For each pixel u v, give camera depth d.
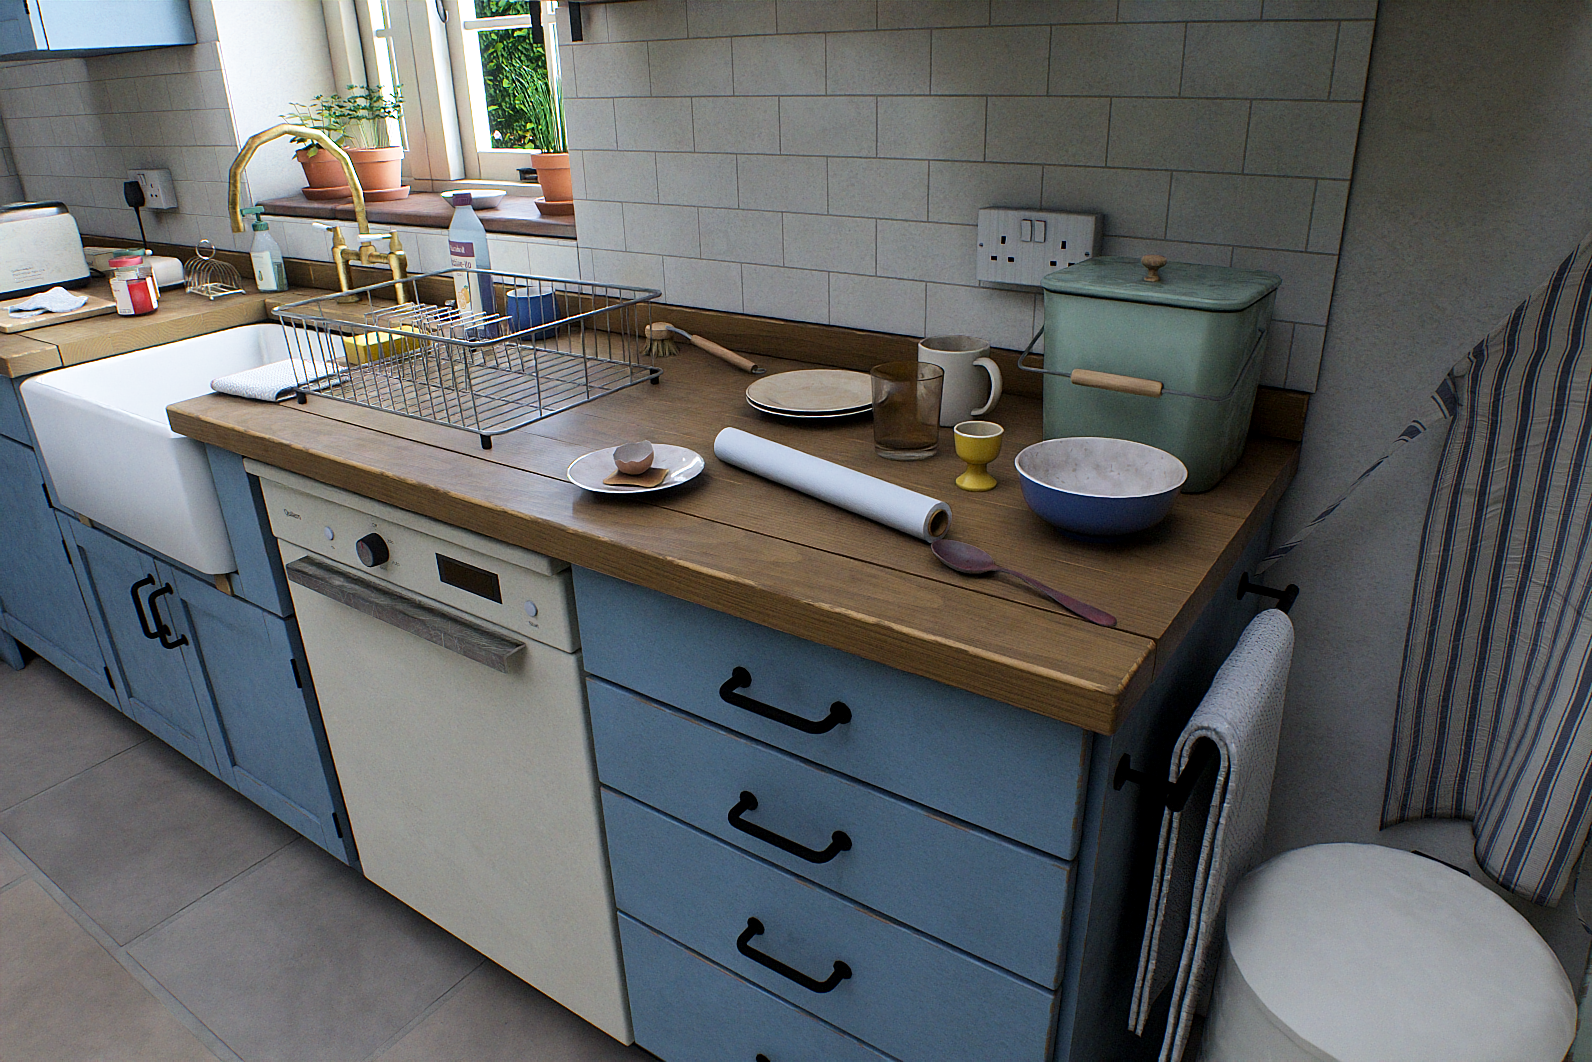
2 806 2.101
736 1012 1.228
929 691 0.881
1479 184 1.013
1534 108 0.964
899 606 0.861
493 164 2.218
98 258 2.533
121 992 1.661
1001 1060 0.995
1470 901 0.951
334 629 1.482
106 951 1.742
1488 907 0.946
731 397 1.398
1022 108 1.241
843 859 1.020
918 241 1.383
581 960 1.417
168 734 2.056
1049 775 0.841
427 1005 1.640
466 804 1.443
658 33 1.496
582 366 1.562
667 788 1.143
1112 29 1.151
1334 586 1.240
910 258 1.398
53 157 2.741
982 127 1.277
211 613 1.702
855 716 0.941
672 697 1.081
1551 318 0.973
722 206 1.542
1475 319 1.057
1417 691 1.173
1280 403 1.184
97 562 1.968
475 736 1.360
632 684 1.111
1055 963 0.910
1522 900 1.238
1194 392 1.009
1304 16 1.040
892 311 1.443
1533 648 1.096
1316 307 1.135
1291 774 1.357
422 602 1.313
